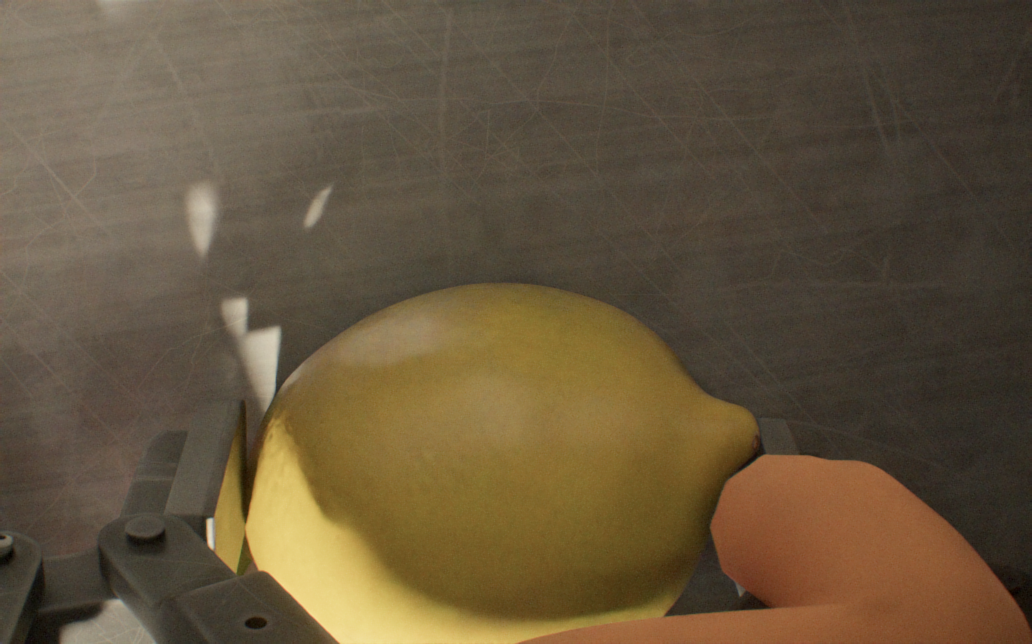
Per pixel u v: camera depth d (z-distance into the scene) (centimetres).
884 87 27.9
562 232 27.6
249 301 27.1
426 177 27.1
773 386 28.8
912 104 28.0
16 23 25.5
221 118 26.3
